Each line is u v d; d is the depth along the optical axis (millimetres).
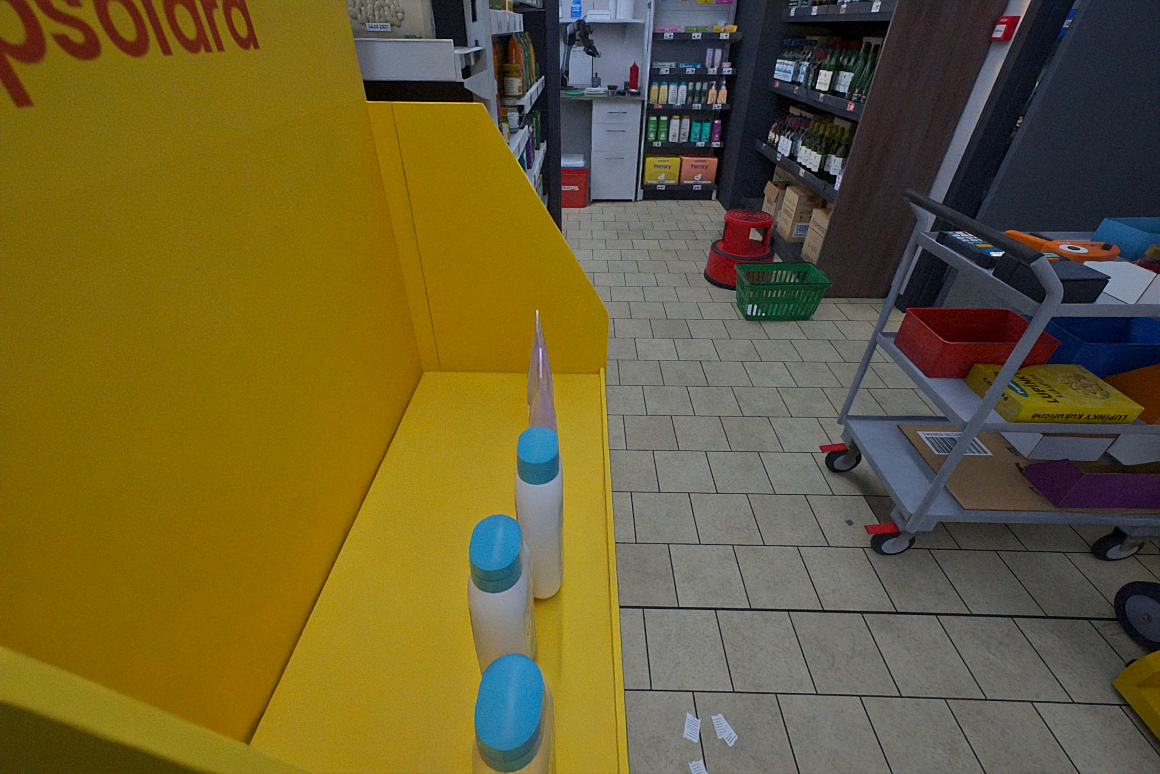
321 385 468
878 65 2400
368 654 422
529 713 235
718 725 1209
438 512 544
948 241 1356
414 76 643
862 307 3002
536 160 2416
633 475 1873
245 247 361
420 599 462
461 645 428
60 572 237
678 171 4664
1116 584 1526
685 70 4225
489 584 305
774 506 1756
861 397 2275
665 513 1728
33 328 224
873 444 1696
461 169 596
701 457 1953
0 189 211
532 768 240
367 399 570
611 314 2921
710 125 4490
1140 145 2380
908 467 1609
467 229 638
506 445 631
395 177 603
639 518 1710
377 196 592
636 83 4421
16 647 220
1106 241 1336
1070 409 1218
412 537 517
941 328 1543
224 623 346
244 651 367
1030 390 1269
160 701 295
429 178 603
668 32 4076
